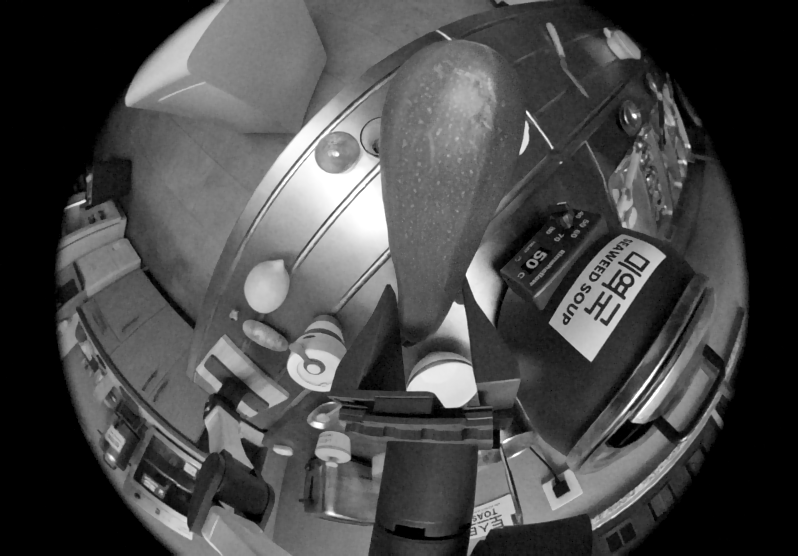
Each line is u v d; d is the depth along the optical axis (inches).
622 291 5.31
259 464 39.89
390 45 27.29
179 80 5.32
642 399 3.69
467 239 3.25
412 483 3.29
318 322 14.27
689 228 10.14
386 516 2.94
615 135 8.89
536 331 8.81
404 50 8.39
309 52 20.26
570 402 6.26
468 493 3.19
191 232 39.76
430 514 2.74
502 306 12.87
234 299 14.51
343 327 16.22
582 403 5.76
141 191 29.85
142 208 32.29
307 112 33.34
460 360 12.86
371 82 9.46
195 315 49.36
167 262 41.39
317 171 11.70
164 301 41.07
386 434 3.75
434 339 14.76
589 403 5.49
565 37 5.91
